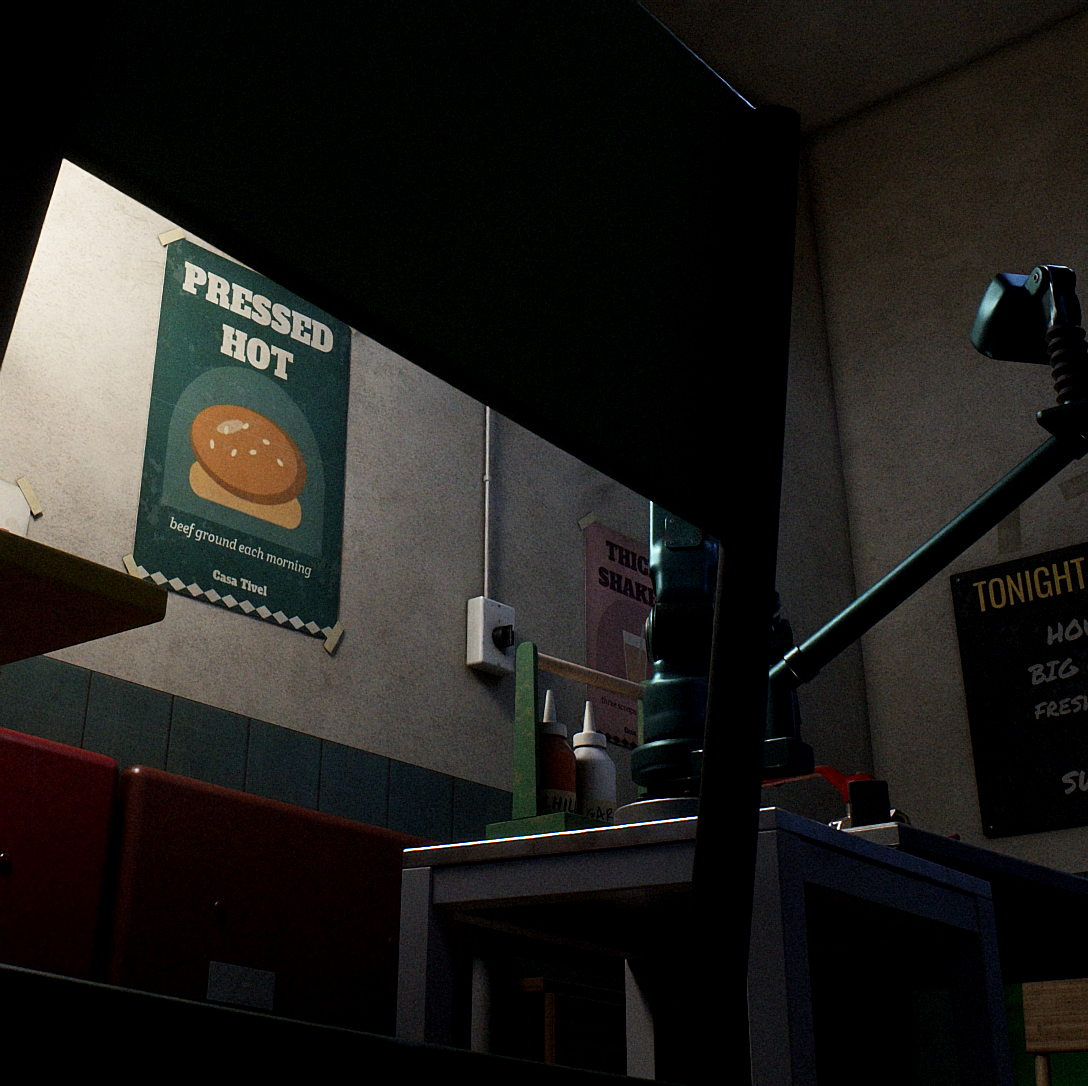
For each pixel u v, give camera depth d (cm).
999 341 144.1
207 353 271.4
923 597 364.1
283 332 285.2
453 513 296.4
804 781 336.1
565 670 194.4
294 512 270.5
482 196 55.0
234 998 220.2
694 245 64.3
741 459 62.1
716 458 62.3
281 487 270.7
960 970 135.0
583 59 61.3
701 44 419.7
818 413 397.7
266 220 47.3
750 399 63.1
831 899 123.9
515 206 56.2
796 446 384.9
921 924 131.8
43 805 213.2
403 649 275.0
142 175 44.3
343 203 49.9
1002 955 185.6
